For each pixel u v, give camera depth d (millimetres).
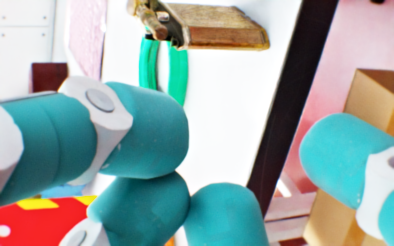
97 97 100
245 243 121
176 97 297
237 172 245
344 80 1498
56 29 771
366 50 1401
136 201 118
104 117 97
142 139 105
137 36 383
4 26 769
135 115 104
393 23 1293
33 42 787
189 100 296
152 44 333
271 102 217
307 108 1679
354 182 114
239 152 243
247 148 236
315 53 210
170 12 211
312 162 125
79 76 102
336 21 1517
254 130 229
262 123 223
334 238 1098
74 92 96
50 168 82
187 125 117
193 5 228
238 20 220
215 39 204
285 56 206
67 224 339
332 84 1552
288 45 203
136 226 117
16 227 325
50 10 769
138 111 105
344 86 1499
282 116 223
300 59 209
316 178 126
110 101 102
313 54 210
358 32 1427
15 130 75
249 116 233
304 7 195
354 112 1030
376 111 968
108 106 100
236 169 246
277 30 209
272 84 214
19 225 327
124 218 117
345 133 120
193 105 291
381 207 106
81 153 90
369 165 110
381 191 107
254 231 123
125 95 106
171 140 112
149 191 119
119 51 431
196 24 205
